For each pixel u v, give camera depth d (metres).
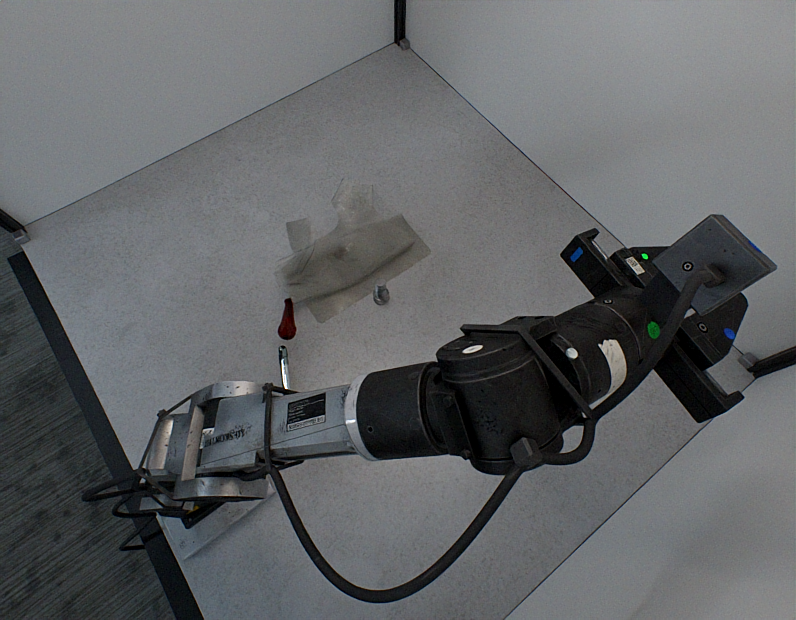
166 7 0.833
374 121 1.096
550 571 0.721
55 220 0.978
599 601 0.521
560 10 0.789
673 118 0.729
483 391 0.262
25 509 1.497
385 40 1.184
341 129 1.086
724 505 0.509
